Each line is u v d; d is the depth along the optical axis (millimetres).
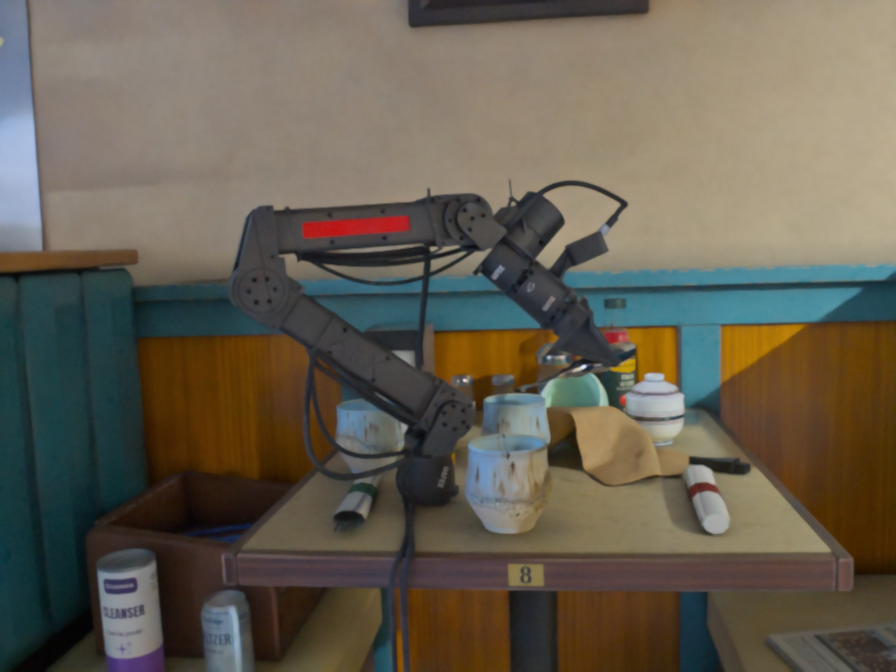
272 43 1519
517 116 1482
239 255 946
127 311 1488
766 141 1437
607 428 1129
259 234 871
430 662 1602
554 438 1144
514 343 1516
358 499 938
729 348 1472
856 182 1426
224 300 1561
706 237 1466
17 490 1163
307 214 902
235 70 1532
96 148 1580
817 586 773
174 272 1588
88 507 1344
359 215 921
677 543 825
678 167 1459
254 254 872
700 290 1458
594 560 796
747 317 1454
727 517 849
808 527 852
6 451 1141
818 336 1451
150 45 1546
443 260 1525
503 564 807
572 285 1463
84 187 1591
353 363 934
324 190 1537
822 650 1144
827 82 1414
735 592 1380
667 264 1479
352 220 920
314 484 1081
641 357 1492
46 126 1587
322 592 1415
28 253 1212
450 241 956
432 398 971
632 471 1048
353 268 1546
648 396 1205
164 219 1579
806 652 1141
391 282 1049
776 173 1441
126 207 1585
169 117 1556
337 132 1523
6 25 1571
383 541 862
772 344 1462
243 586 1181
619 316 1371
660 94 1449
